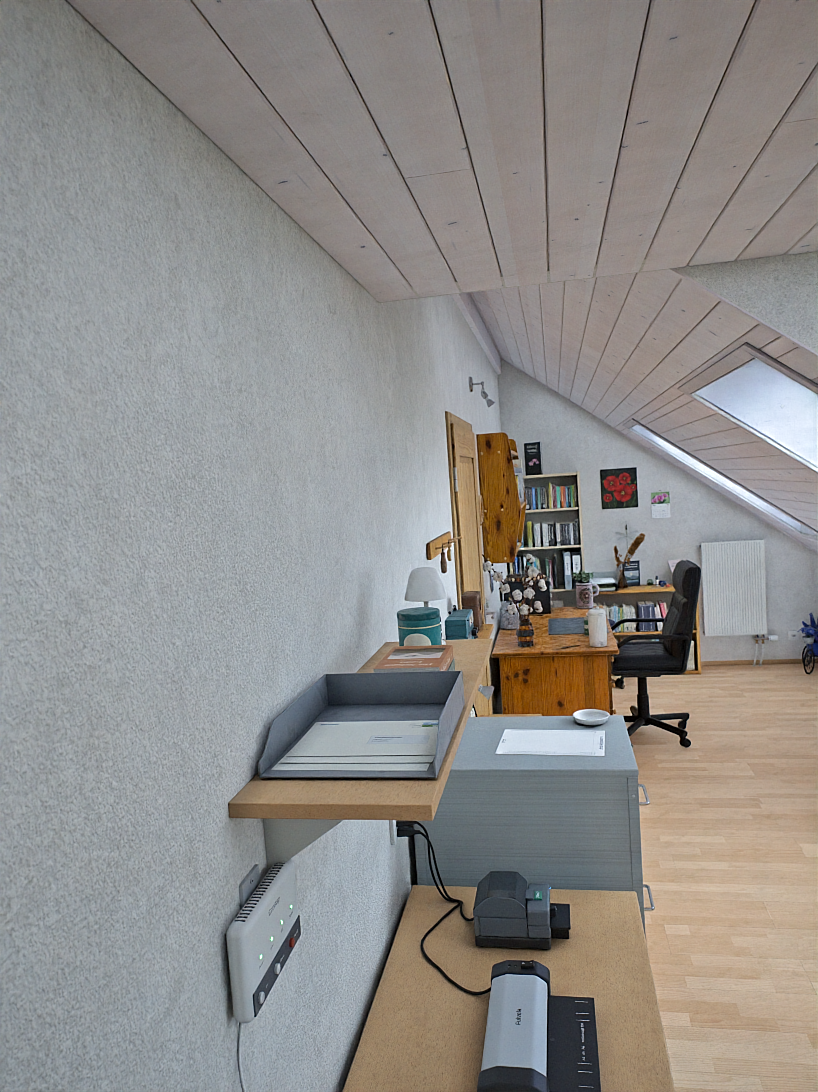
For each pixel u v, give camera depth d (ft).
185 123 3.358
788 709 18.283
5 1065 2.018
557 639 16.168
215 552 3.421
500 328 16.730
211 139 3.582
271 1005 3.763
